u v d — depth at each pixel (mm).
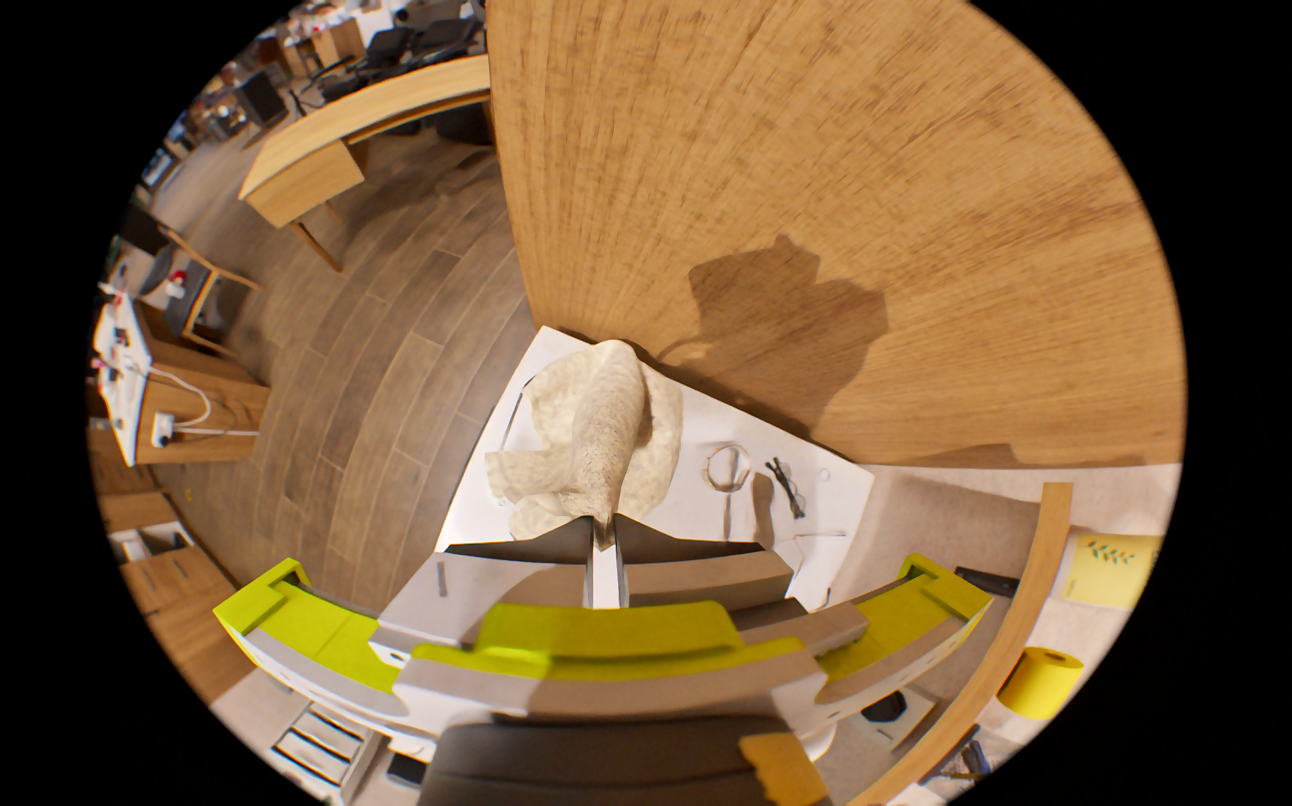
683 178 107
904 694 122
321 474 899
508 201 156
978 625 121
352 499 926
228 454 611
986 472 217
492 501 280
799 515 353
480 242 1208
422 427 1057
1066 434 87
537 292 288
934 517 265
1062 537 57
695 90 62
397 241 1113
